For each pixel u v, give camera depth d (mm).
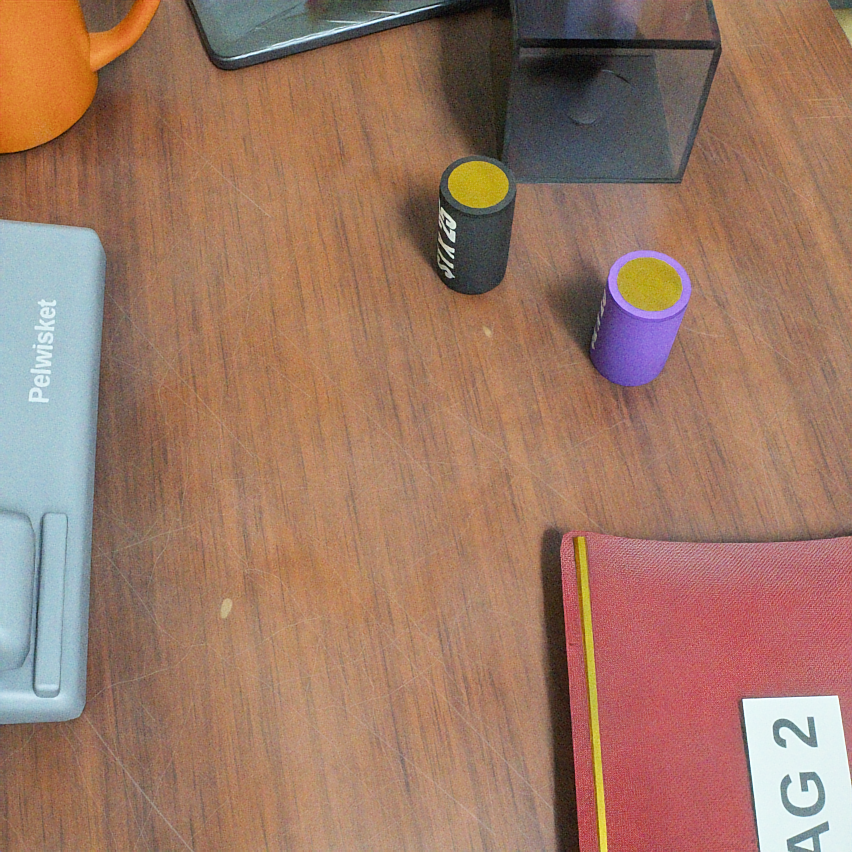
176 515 406
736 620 361
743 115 496
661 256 403
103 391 429
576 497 410
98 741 368
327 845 354
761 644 356
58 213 467
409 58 509
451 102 497
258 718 373
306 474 414
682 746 342
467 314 446
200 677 379
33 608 365
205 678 379
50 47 445
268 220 466
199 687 377
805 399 430
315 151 483
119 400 427
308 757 367
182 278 453
